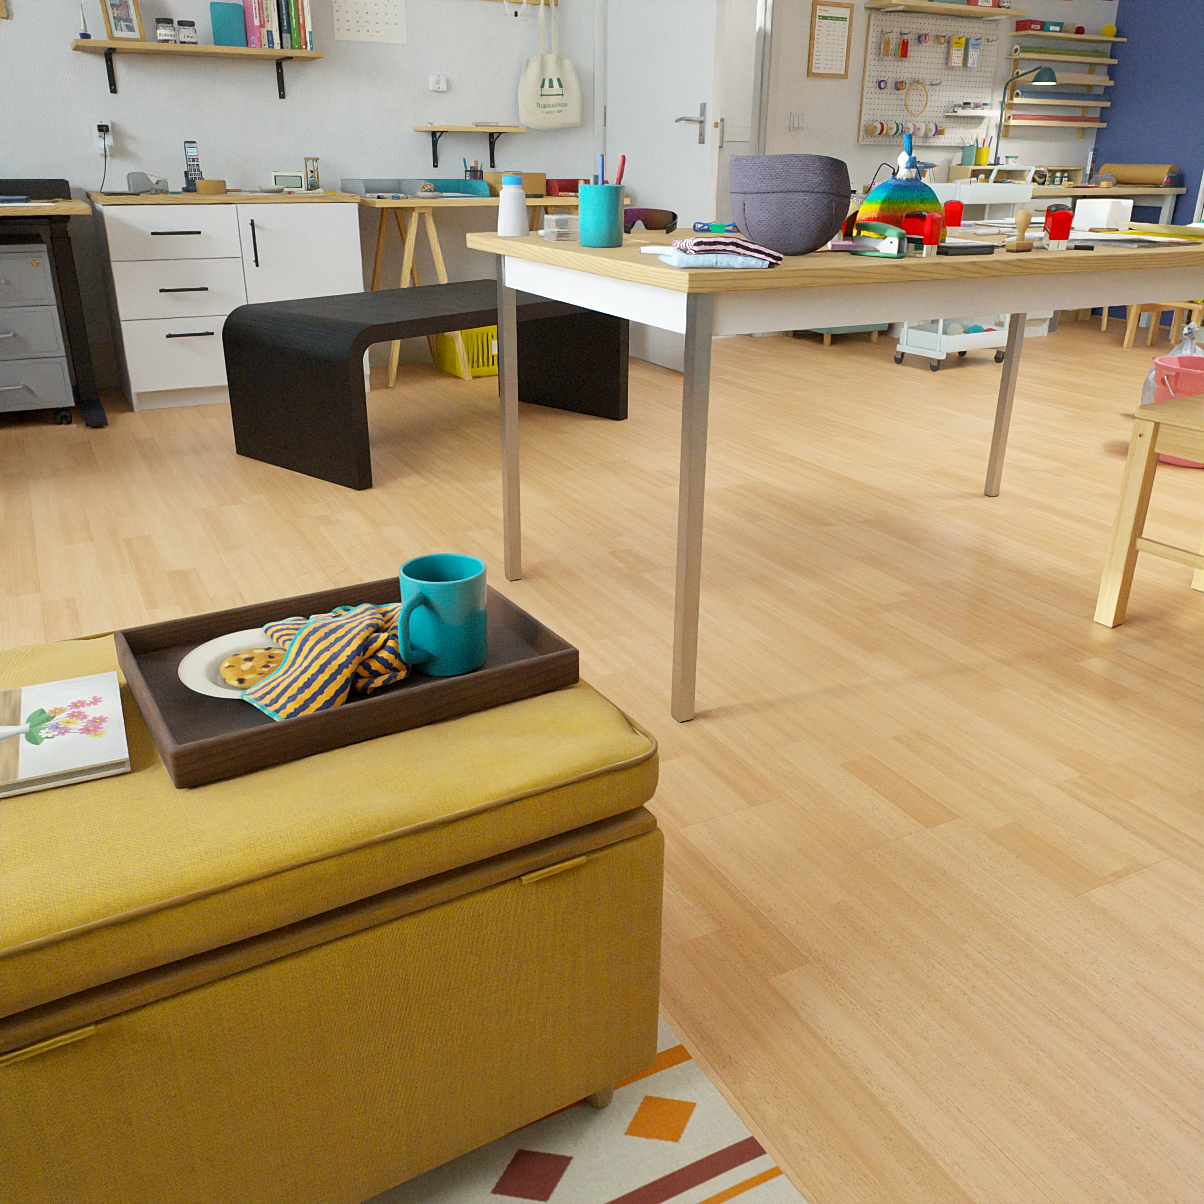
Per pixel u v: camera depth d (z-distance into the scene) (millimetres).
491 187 4477
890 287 1720
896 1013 1213
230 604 2285
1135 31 6037
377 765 868
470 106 4643
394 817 811
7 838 772
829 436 3709
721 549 2635
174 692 962
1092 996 1241
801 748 1754
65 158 4026
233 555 2561
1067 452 3539
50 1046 710
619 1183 1004
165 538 2668
